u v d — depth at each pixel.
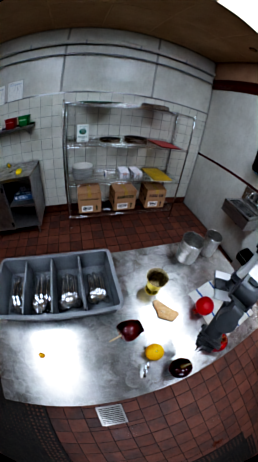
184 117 1.835
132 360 0.455
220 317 0.290
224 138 1.880
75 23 0.593
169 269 0.809
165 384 0.378
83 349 0.465
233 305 0.292
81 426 0.471
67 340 0.480
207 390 0.787
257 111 1.181
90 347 0.476
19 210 2.023
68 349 0.453
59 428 0.390
